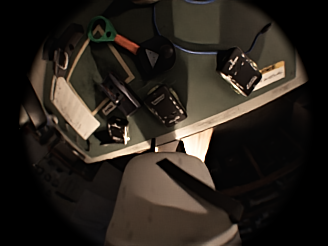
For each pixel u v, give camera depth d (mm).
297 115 575
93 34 121
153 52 135
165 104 183
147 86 190
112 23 112
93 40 121
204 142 414
